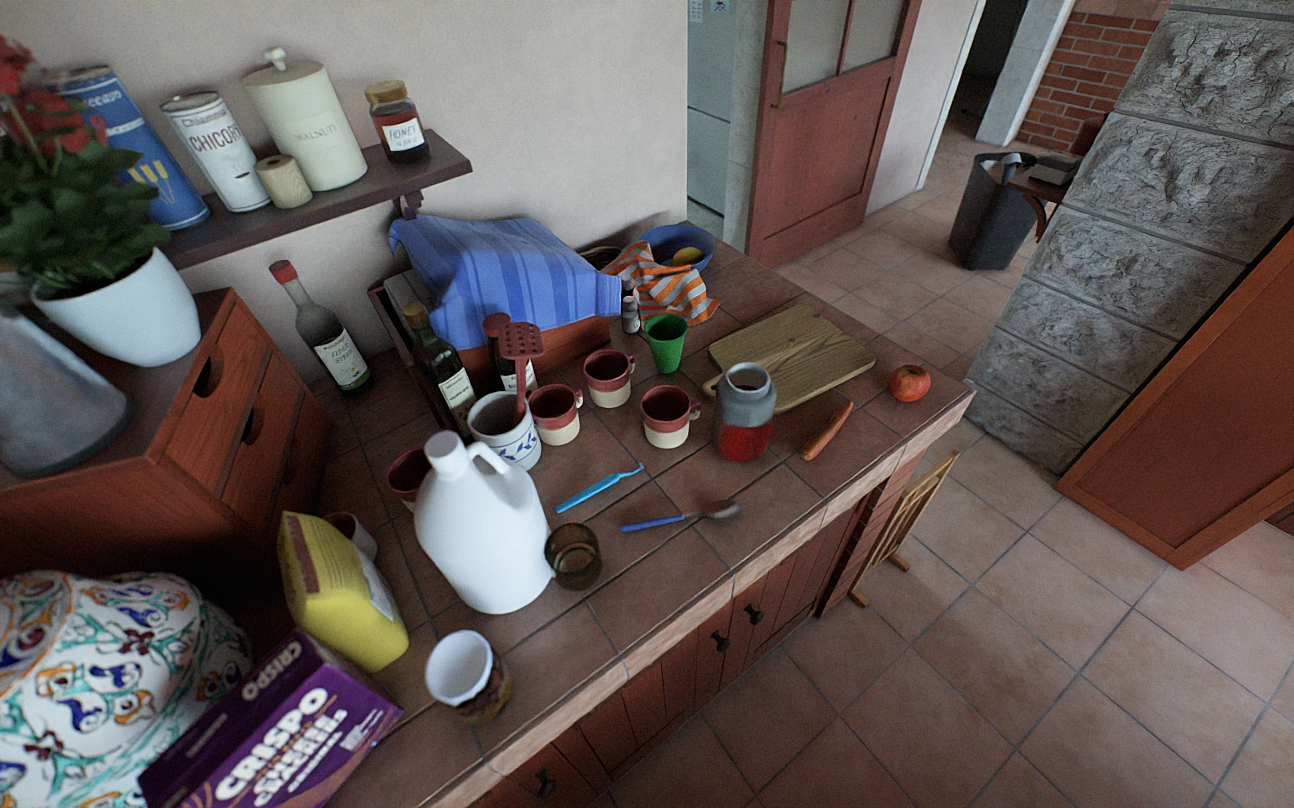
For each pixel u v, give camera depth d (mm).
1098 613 1619
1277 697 1436
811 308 1149
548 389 965
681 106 1273
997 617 1635
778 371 1023
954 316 2619
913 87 2876
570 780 1104
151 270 624
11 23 652
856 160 2894
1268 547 1715
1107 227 1500
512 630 738
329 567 614
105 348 629
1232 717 1413
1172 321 1469
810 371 1016
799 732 1469
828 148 2701
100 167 512
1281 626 1554
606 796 1405
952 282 2809
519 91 1040
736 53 2326
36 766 477
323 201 797
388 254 1077
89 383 576
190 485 629
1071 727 1427
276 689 511
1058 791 1337
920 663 1564
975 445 2081
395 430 1022
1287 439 1335
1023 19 3431
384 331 1169
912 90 2886
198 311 767
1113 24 3209
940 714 1472
